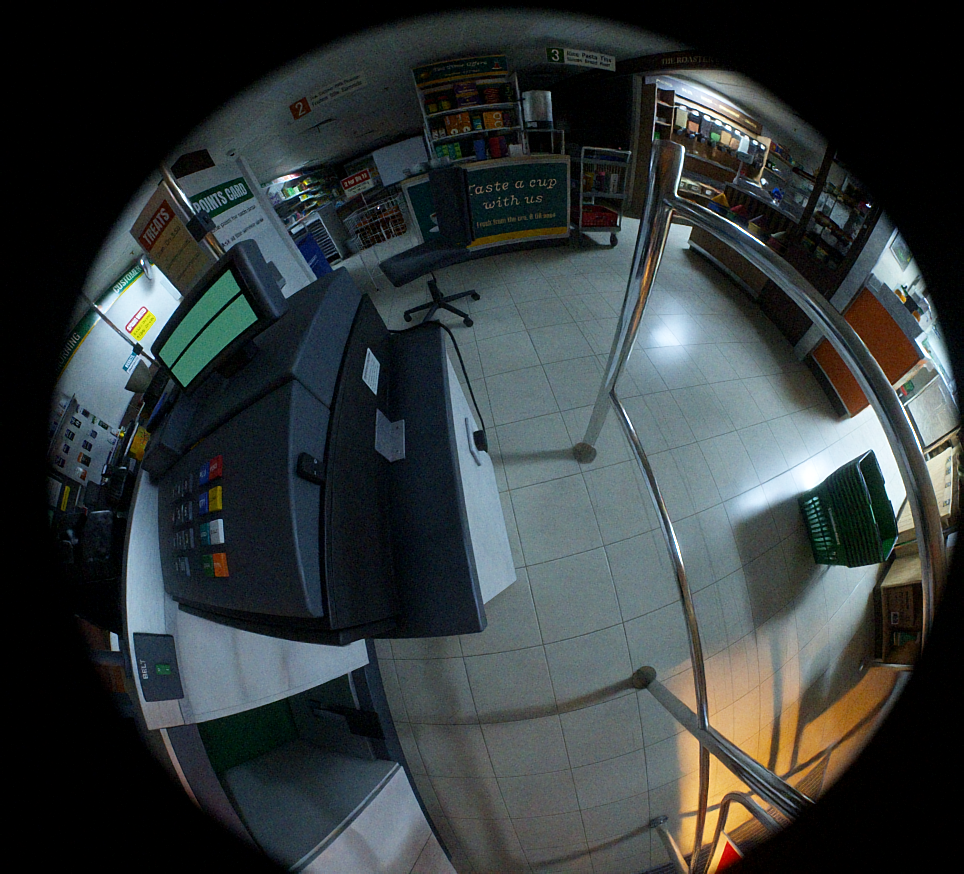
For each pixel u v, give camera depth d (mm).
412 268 1005
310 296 214
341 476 201
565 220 1556
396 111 1671
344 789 308
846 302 476
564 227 1620
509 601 846
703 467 929
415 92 1097
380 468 278
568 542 901
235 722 311
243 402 158
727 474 898
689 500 888
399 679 754
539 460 1038
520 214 1484
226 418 161
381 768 467
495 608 841
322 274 1727
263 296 134
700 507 869
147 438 246
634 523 892
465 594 239
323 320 199
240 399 158
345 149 3016
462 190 746
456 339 1388
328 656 544
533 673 731
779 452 882
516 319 1398
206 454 159
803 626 539
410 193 1158
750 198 838
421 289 1717
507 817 431
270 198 2191
